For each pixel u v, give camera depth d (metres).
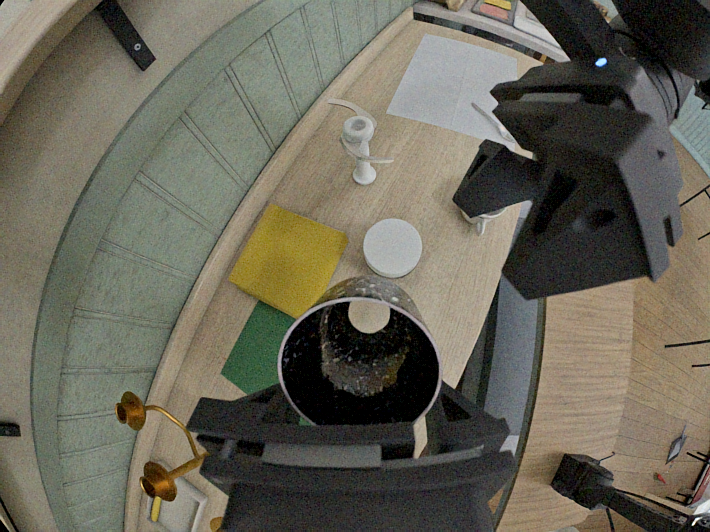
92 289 0.226
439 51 0.604
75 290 0.197
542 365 0.511
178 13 0.168
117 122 0.186
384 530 0.050
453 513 0.052
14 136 0.068
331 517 0.055
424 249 0.453
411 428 0.079
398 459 0.075
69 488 0.139
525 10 0.642
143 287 0.313
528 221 0.073
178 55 0.208
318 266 0.447
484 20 0.602
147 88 0.199
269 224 0.465
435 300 0.428
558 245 0.061
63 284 0.178
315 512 0.056
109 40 0.118
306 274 0.445
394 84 0.570
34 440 0.103
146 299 0.324
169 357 0.388
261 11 0.258
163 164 0.272
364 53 0.548
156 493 0.161
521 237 0.075
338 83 0.523
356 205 0.485
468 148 0.503
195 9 0.183
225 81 0.293
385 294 0.117
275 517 0.054
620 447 0.897
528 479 0.434
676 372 0.937
